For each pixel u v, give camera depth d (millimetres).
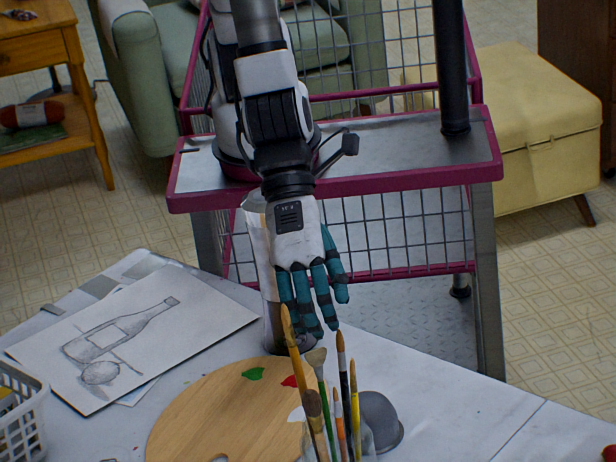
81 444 1580
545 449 1467
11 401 1520
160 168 3791
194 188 1858
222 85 1782
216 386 1640
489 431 1505
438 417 1538
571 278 3006
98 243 3437
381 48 3533
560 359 2739
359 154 1888
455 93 1860
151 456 1534
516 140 2958
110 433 1592
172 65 3403
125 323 1797
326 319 1372
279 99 1408
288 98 1406
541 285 2995
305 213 1390
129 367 1702
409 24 4554
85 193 3707
